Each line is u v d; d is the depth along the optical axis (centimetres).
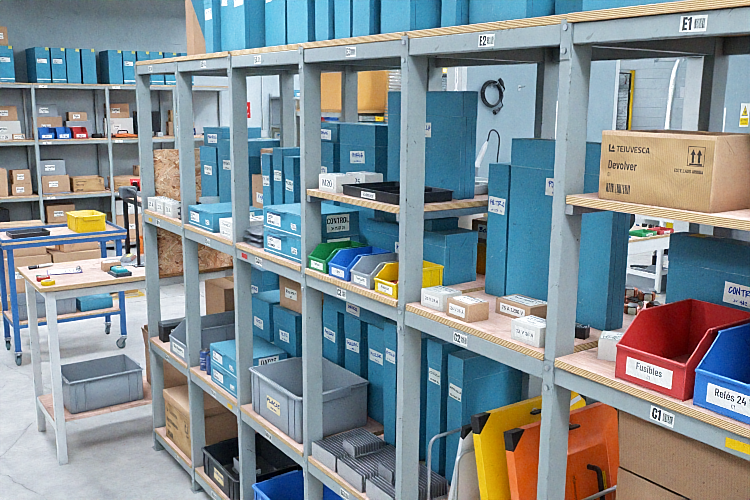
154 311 382.8
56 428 374.3
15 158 882.4
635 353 145.2
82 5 896.1
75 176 909.0
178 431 367.9
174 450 370.5
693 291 161.9
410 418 211.1
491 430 196.9
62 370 406.1
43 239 507.0
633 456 168.8
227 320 376.7
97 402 390.8
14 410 443.8
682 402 137.6
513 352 171.4
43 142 850.3
